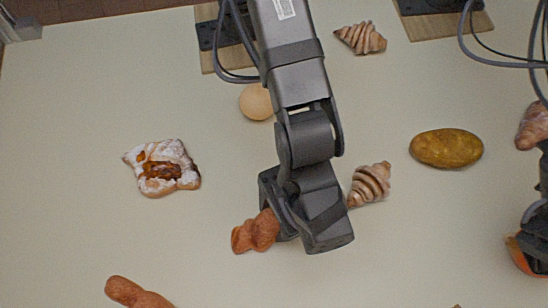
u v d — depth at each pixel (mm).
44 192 684
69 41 835
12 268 628
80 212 667
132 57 814
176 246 640
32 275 623
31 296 609
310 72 381
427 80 778
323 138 375
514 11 856
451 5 827
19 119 751
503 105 750
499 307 592
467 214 657
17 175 699
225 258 630
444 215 656
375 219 655
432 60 800
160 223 657
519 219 652
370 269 620
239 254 633
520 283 607
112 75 794
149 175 644
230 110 753
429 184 681
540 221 507
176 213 664
